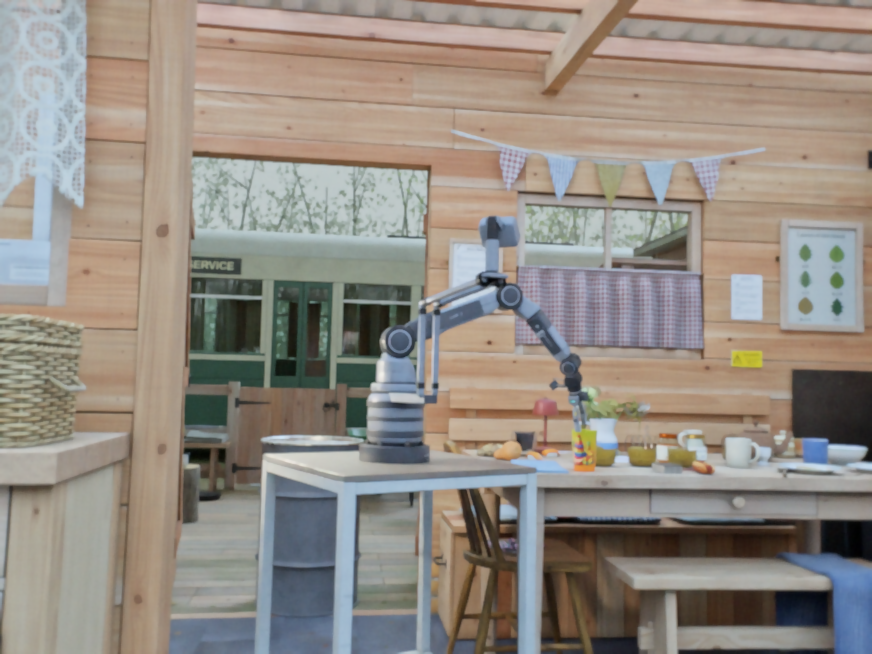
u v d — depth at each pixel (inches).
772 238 149.52
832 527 146.08
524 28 141.97
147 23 65.53
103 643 59.76
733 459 106.79
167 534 64.66
